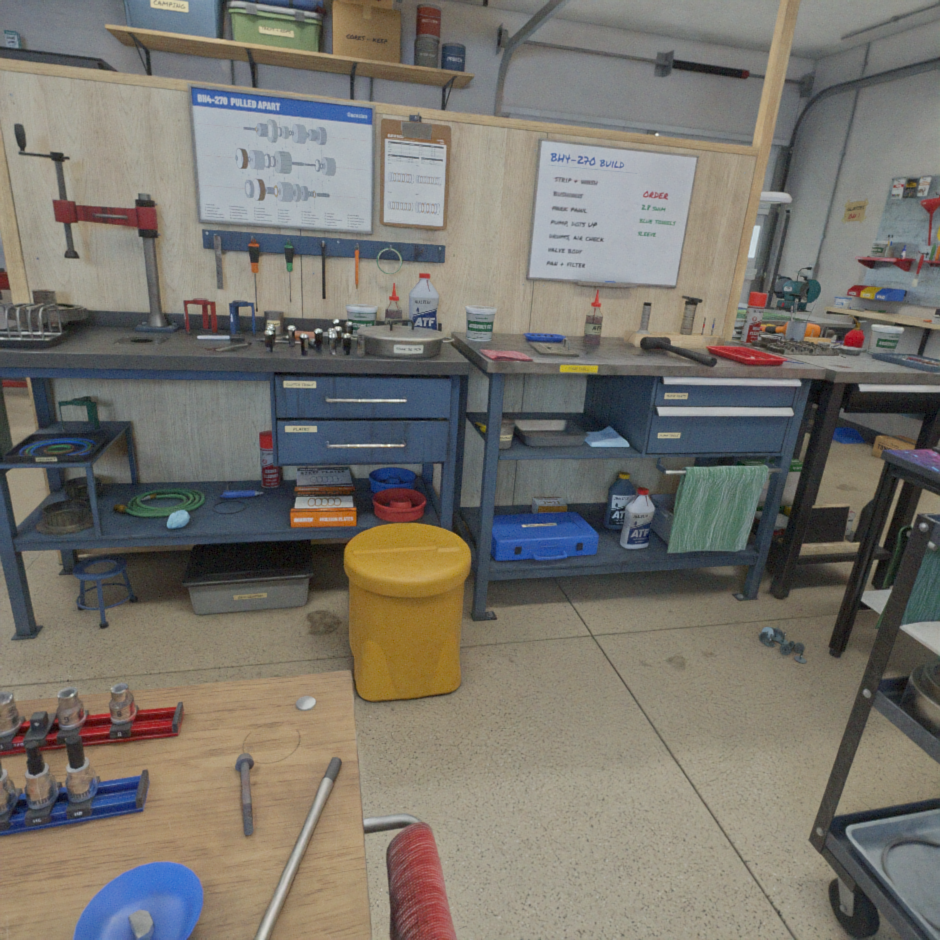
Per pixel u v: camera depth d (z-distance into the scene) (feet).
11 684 5.707
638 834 4.682
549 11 11.579
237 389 7.405
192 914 1.178
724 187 7.892
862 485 12.359
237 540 6.504
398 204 6.950
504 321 7.848
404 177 6.870
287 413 6.095
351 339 6.321
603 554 7.441
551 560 7.215
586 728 5.668
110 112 6.219
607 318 8.142
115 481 7.453
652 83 16.057
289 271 6.899
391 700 5.838
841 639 6.842
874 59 15.044
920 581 3.783
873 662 3.689
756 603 7.901
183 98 6.314
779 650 6.990
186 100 6.325
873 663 3.689
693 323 7.707
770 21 14.260
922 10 12.861
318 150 6.705
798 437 9.825
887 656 3.597
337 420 6.256
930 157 13.715
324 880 1.285
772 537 8.368
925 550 3.362
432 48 13.711
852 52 15.655
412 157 6.820
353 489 7.212
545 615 7.331
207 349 5.990
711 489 6.926
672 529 6.995
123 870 1.277
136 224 6.350
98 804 1.379
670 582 8.254
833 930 4.108
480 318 7.045
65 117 6.152
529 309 7.867
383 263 7.287
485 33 14.829
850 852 4.039
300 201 6.834
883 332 8.130
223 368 5.772
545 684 6.192
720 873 4.432
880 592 6.823
